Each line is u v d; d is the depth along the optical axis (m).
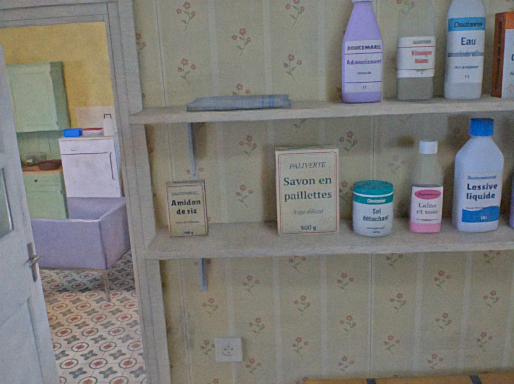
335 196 1.173
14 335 2.152
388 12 1.172
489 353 1.409
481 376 1.362
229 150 1.269
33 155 5.476
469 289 1.357
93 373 3.129
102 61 5.206
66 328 3.687
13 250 2.164
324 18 1.179
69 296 4.204
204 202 1.196
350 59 1.082
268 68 1.212
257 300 1.380
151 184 1.292
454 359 1.416
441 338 1.399
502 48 1.074
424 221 1.168
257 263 1.350
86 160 4.886
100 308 3.974
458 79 1.080
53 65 4.991
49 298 4.181
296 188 1.167
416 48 1.059
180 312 1.394
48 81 4.974
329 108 1.038
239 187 1.294
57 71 5.109
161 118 1.050
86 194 4.979
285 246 1.132
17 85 4.997
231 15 1.182
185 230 1.212
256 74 1.217
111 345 3.440
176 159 1.278
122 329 3.643
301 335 1.406
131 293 4.211
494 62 1.116
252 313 1.391
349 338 1.405
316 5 1.172
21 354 2.203
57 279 4.553
